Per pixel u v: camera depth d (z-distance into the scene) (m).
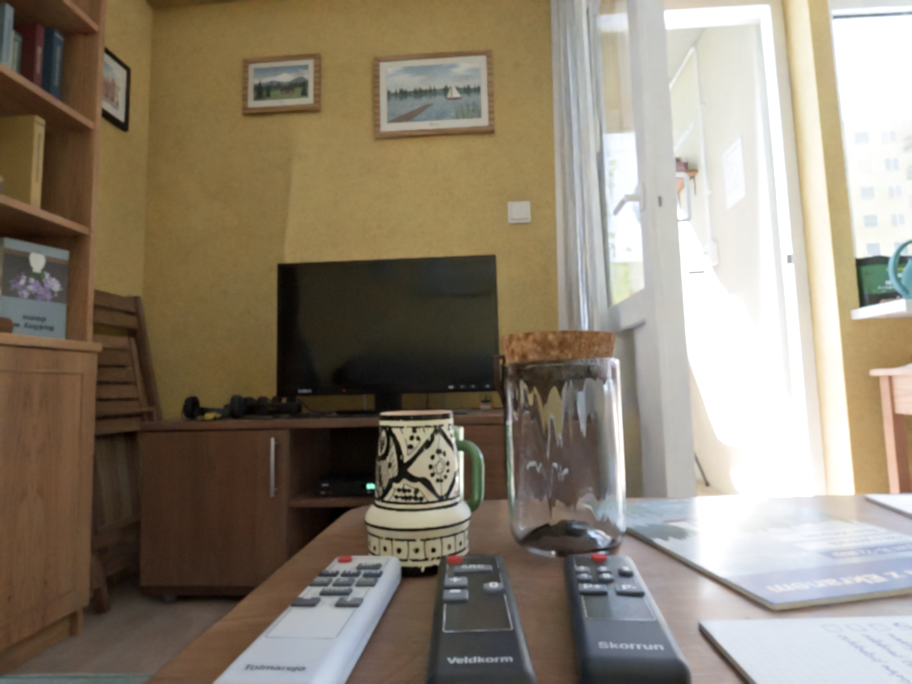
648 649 0.236
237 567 1.522
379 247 2.065
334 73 2.143
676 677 0.223
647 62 1.358
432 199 2.069
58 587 1.290
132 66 2.085
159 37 2.208
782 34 2.206
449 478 0.416
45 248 1.390
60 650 1.286
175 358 2.076
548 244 2.024
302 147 2.123
